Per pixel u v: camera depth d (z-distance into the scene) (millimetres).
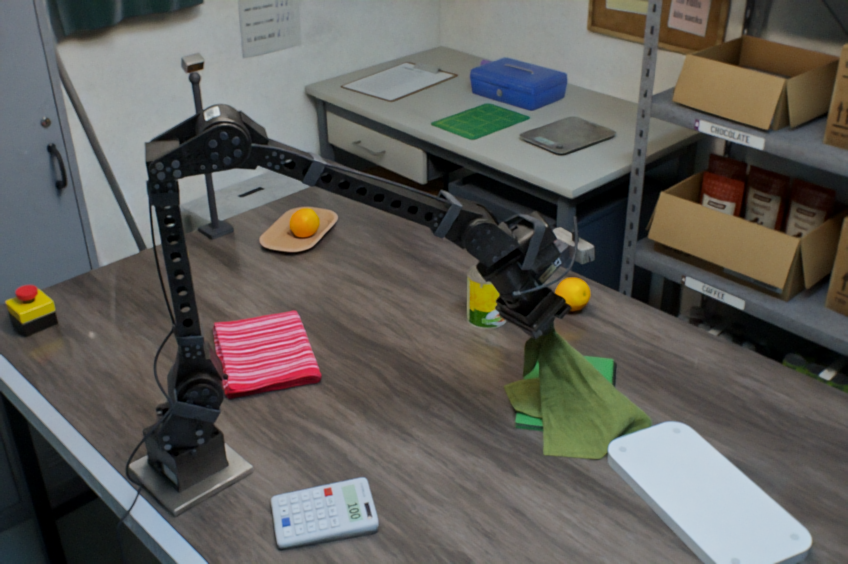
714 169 2433
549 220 2542
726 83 2111
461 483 1459
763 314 2208
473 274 1808
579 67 2972
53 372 1745
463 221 1376
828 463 1472
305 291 1966
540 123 2717
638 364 1710
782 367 1689
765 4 2415
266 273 2036
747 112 2078
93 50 2585
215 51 2832
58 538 2209
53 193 2159
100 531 2403
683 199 2321
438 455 1516
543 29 3029
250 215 2279
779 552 1292
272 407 1635
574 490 1438
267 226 2227
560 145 2520
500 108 2822
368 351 1772
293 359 1735
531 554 1331
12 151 2062
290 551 1349
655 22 2152
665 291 2931
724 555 1291
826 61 2155
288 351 1760
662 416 1582
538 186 2457
